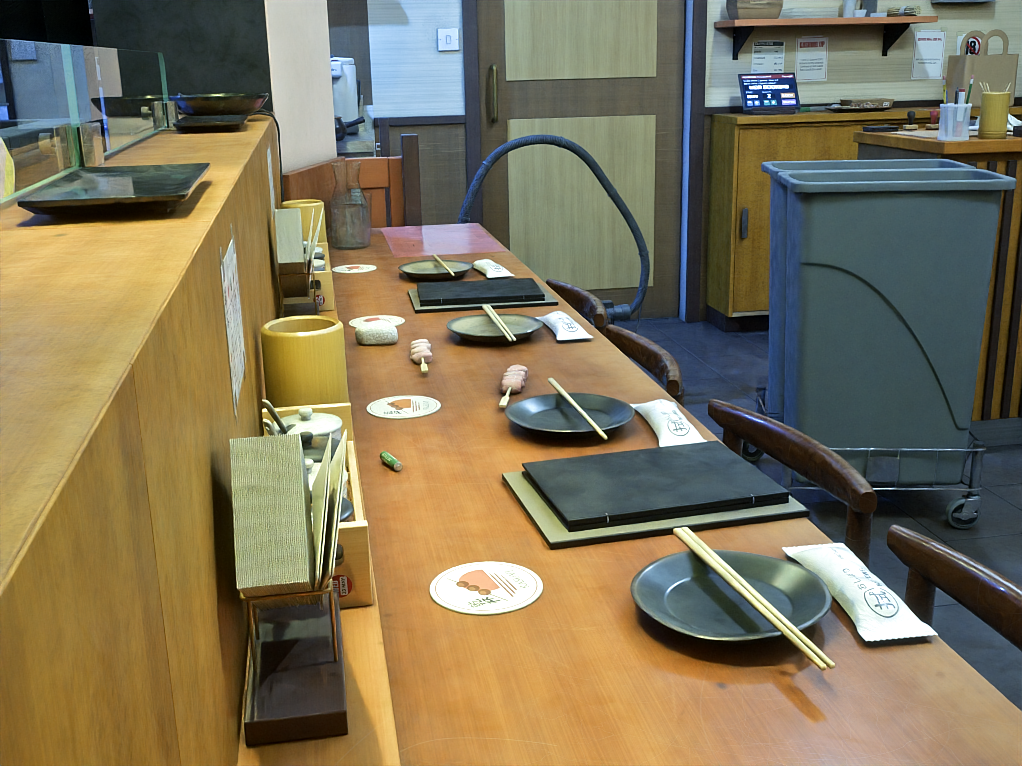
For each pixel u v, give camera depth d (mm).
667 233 4971
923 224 2567
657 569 912
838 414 2727
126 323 451
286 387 1112
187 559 500
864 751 697
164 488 446
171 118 1825
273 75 2433
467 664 808
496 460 1218
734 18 4548
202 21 2367
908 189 2535
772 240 2999
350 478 1026
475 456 1232
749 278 4714
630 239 4944
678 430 1253
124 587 349
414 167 2941
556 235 4879
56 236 692
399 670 802
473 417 1367
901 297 2621
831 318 2660
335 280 2254
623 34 4694
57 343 421
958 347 2650
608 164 4834
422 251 2568
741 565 923
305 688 699
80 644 285
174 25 2359
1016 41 4931
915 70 4883
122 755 327
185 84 2395
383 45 4463
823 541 997
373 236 2814
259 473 625
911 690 762
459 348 1697
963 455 2743
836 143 4619
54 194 809
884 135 3355
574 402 1332
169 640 431
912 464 2748
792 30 4740
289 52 2528
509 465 1203
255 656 719
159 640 408
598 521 1017
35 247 651
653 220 4939
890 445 2737
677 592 889
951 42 4879
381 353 1679
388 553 994
